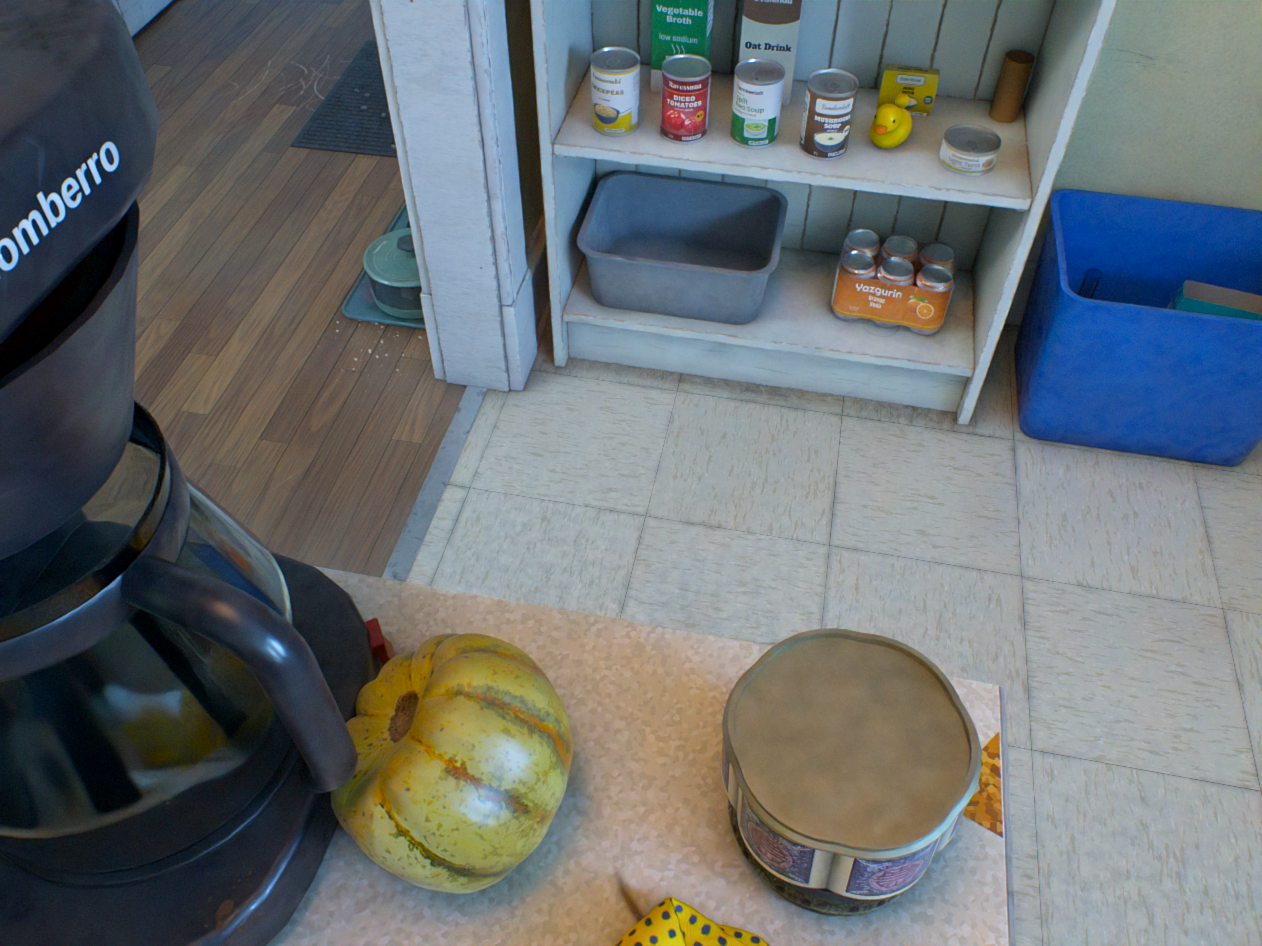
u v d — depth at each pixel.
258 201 2.327
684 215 1.980
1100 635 1.586
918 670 0.404
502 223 1.656
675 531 1.713
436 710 0.372
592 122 1.656
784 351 1.843
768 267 1.762
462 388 1.933
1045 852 1.362
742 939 0.408
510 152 1.637
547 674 0.490
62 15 0.250
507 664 0.393
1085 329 1.645
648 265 1.784
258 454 1.819
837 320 1.872
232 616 0.299
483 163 1.576
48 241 0.230
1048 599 1.629
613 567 1.663
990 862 0.432
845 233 1.966
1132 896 1.325
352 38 2.844
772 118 1.588
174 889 0.381
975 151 1.555
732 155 1.607
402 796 0.363
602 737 0.469
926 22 1.652
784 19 1.605
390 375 1.955
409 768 0.365
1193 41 1.632
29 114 0.222
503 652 0.405
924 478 1.795
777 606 1.616
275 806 0.402
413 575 1.649
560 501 1.753
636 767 0.459
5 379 0.228
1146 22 1.625
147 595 0.304
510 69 1.637
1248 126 1.712
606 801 0.449
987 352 1.751
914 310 1.805
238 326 2.044
